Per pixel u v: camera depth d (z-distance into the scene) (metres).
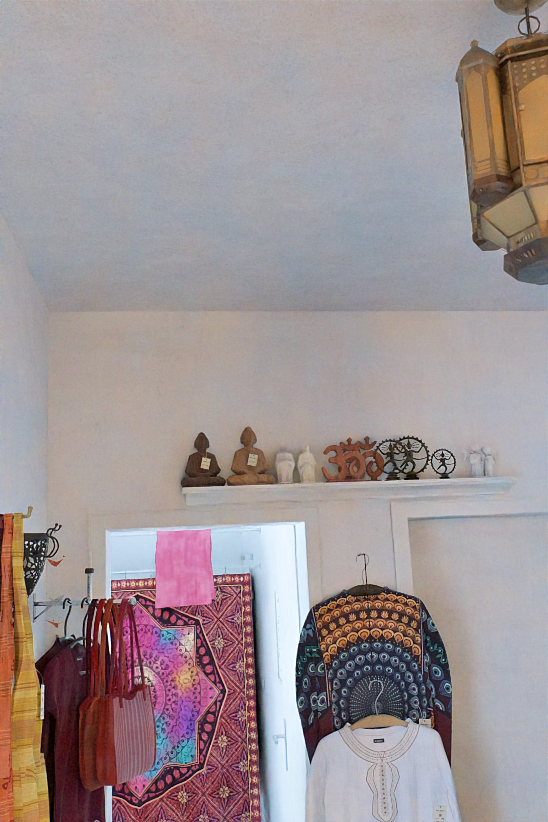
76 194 2.068
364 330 3.147
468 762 3.055
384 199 2.181
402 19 1.452
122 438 2.926
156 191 2.072
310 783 2.637
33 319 2.634
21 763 1.785
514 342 3.225
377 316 3.167
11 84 1.590
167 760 5.282
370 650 2.825
